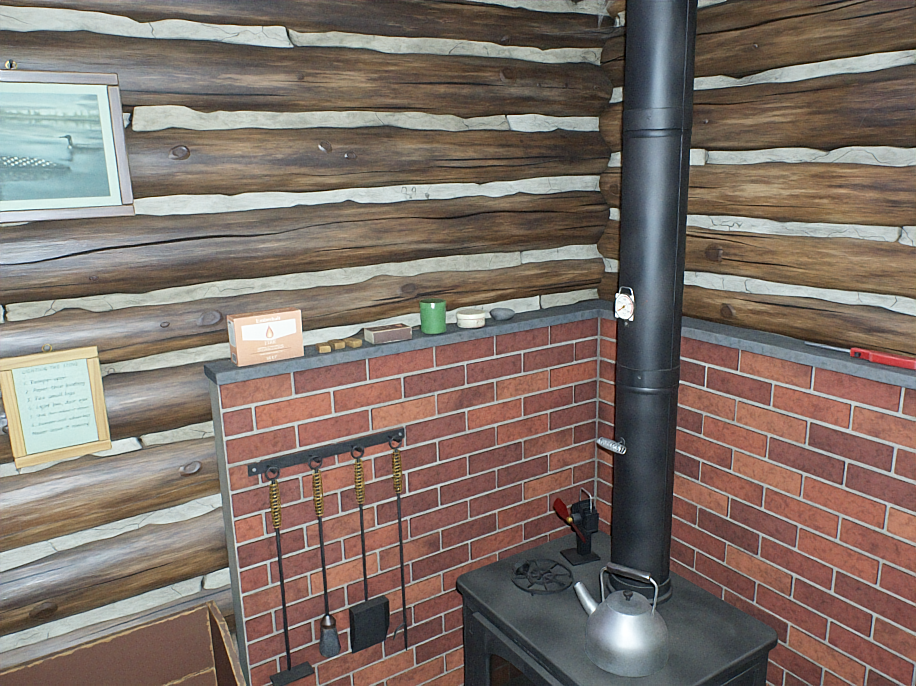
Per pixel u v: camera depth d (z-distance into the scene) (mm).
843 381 1751
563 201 2417
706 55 2073
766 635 1750
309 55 1881
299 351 1883
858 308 1845
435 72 2071
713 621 1807
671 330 1718
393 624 2205
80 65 1603
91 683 1823
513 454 2335
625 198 1689
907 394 1630
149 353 1813
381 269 2131
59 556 1795
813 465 1850
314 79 1886
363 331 2147
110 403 1766
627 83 1635
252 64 1801
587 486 2552
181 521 1945
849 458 1768
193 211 1811
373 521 2096
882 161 1743
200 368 1886
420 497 2171
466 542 2308
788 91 1894
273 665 2009
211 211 1833
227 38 1782
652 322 1705
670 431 1786
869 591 1777
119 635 1838
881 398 1681
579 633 1775
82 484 1772
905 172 1693
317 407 1934
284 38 1850
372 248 2067
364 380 1993
